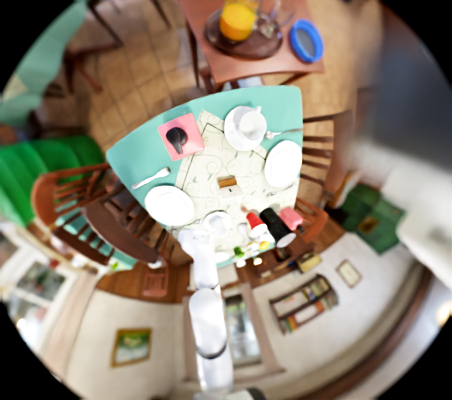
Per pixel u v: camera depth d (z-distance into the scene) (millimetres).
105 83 310
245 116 215
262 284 1442
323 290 910
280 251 1661
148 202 324
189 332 906
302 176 541
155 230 1368
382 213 756
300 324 735
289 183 453
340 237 1473
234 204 446
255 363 487
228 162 333
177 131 116
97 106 385
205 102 216
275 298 1187
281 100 240
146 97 528
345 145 248
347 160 270
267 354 521
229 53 162
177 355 601
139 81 428
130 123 599
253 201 462
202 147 181
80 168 196
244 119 239
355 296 632
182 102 642
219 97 215
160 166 285
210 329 166
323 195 1948
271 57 175
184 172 317
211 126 257
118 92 409
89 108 354
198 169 323
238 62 184
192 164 309
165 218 386
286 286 1280
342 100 756
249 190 421
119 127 577
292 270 1452
